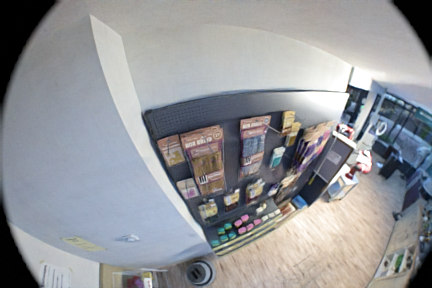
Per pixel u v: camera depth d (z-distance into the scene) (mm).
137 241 647
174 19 256
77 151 229
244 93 569
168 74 412
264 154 872
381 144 2814
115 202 392
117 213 429
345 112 4024
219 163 632
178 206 629
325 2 117
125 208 433
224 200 997
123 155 311
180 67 414
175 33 325
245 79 550
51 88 118
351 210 1799
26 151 120
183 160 596
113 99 220
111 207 396
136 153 327
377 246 1061
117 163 314
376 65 401
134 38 277
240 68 507
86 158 254
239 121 614
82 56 129
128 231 540
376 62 351
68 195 269
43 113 127
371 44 201
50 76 103
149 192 438
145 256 890
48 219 247
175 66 404
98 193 333
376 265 828
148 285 802
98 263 678
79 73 145
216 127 558
